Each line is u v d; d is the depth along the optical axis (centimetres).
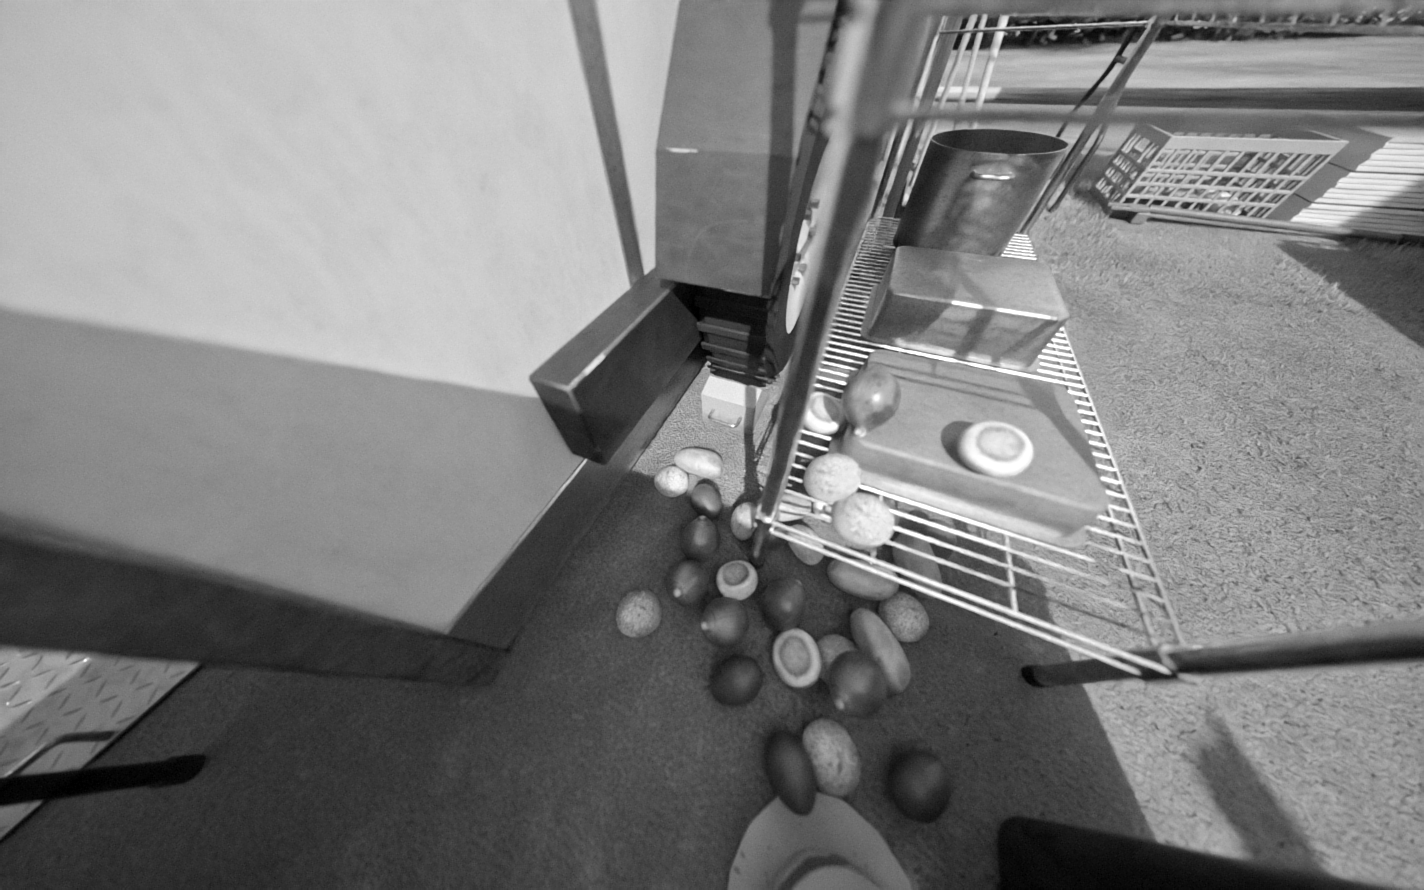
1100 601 54.9
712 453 70.8
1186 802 40.8
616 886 38.3
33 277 15.1
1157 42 834.9
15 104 13.8
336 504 27.7
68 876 40.2
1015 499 40.2
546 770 44.6
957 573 58.4
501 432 40.5
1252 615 52.9
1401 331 95.7
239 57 18.0
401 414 30.1
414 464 32.4
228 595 22.6
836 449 51.0
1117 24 71.2
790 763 39.9
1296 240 133.6
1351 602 53.3
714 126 38.4
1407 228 127.8
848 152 15.0
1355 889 17.6
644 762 44.7
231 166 18.8
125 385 17.8
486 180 30.8
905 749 44.6
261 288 21.0
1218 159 133.2
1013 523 42.6
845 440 47.5
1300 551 58.7
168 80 16.5
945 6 11.3
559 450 51.0
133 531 19.4
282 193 20.6
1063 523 39.8
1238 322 101.0
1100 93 178.2
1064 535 40.9
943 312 60.4
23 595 16.3
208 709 50.0
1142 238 139.7
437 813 42.4
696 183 41.1
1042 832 34.7
